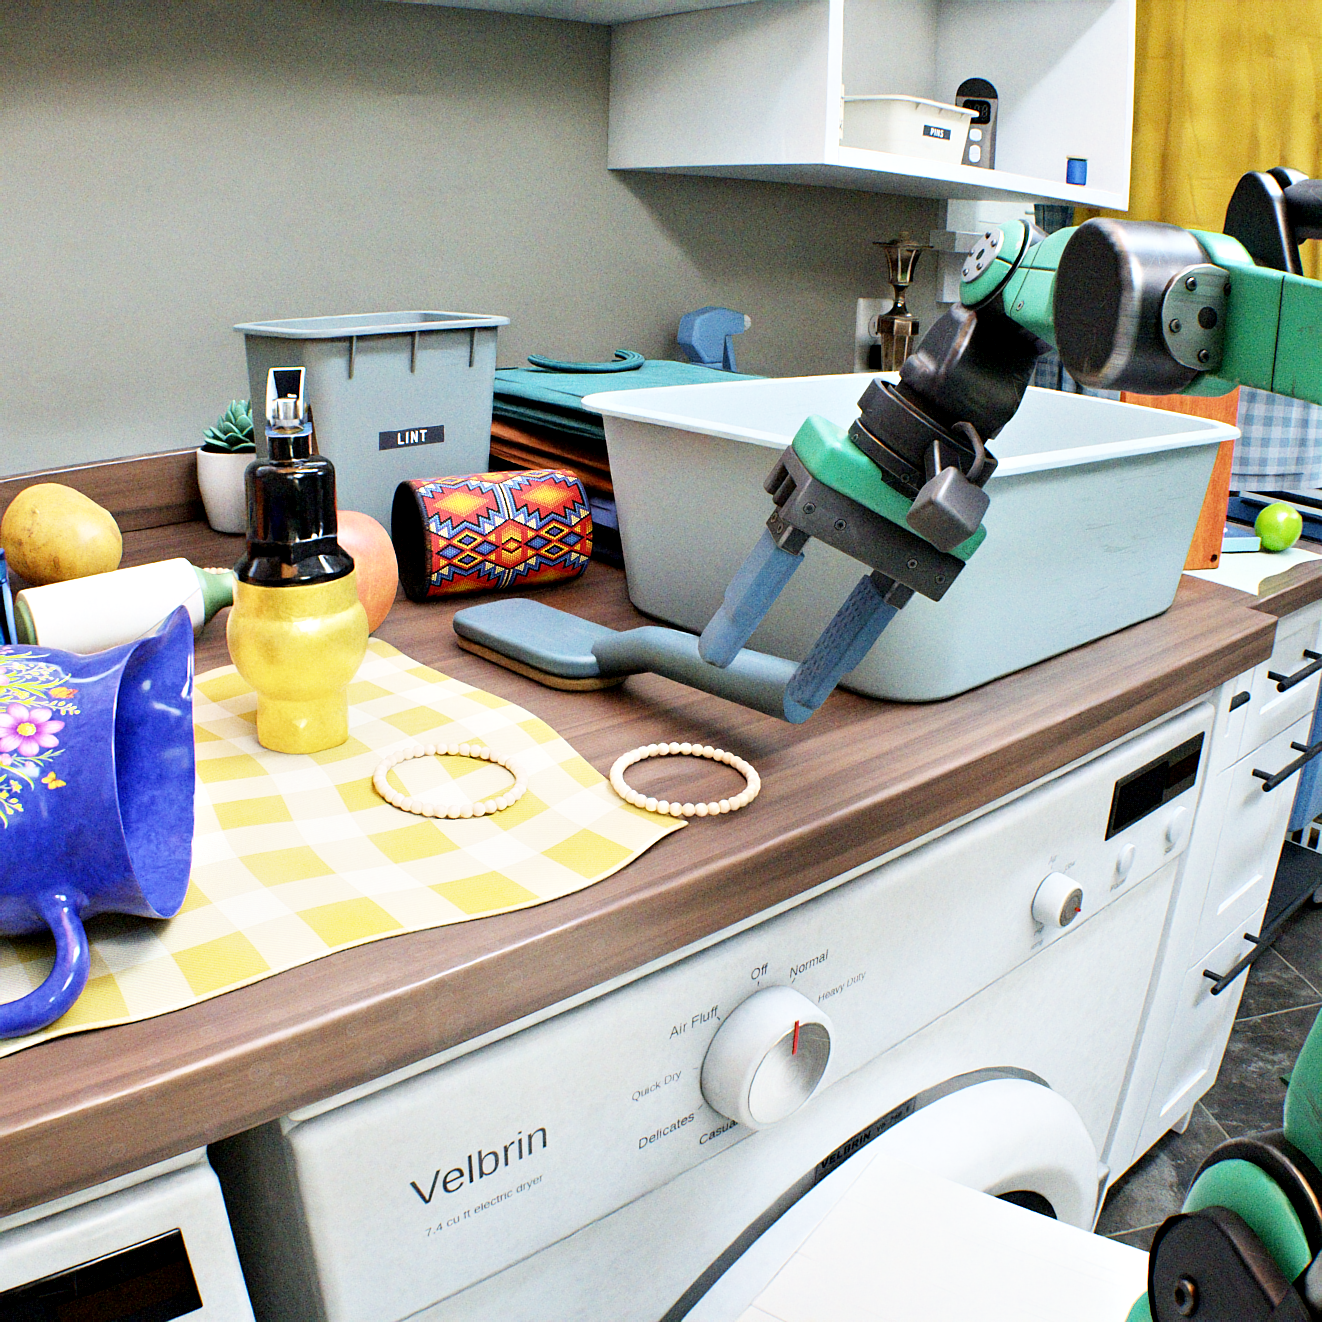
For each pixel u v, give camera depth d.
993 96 1.399
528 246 1.219
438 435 0.824
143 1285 0.361
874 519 0.456
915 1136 0.656
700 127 1.135
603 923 0.434
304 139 1.028
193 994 0.369
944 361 0.429
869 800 0.523
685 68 1.132
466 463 0.848
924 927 0.621
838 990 0.584
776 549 0.466
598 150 1.238
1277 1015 1.976
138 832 0.427
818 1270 0.500
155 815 0.431
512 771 0.533
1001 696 0.643
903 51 1.471
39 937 0.392
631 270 1.313
